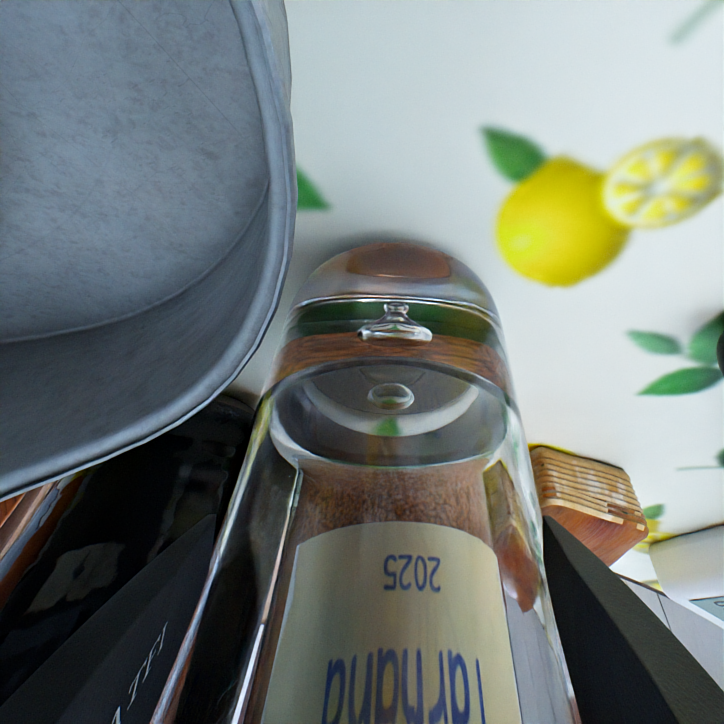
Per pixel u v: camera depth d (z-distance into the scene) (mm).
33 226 152
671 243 157
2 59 119
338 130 132
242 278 132
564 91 124
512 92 124
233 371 122
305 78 123
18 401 170
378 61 120
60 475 151
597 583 84
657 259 162
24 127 130
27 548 172
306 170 140
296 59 119
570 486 234
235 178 140
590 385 209
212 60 118
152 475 176
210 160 136
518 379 207
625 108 127
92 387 163
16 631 157
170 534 168
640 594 1405
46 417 162
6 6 111
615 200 146
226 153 135
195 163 137
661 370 201
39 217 150
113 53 117
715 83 123
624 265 163
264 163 137
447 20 113
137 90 123
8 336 186
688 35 115
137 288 170
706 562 288
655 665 73
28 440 159
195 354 139
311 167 140
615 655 78
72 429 155
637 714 75
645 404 218
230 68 119
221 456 188
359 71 121
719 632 1227
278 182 86
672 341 189
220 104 125
